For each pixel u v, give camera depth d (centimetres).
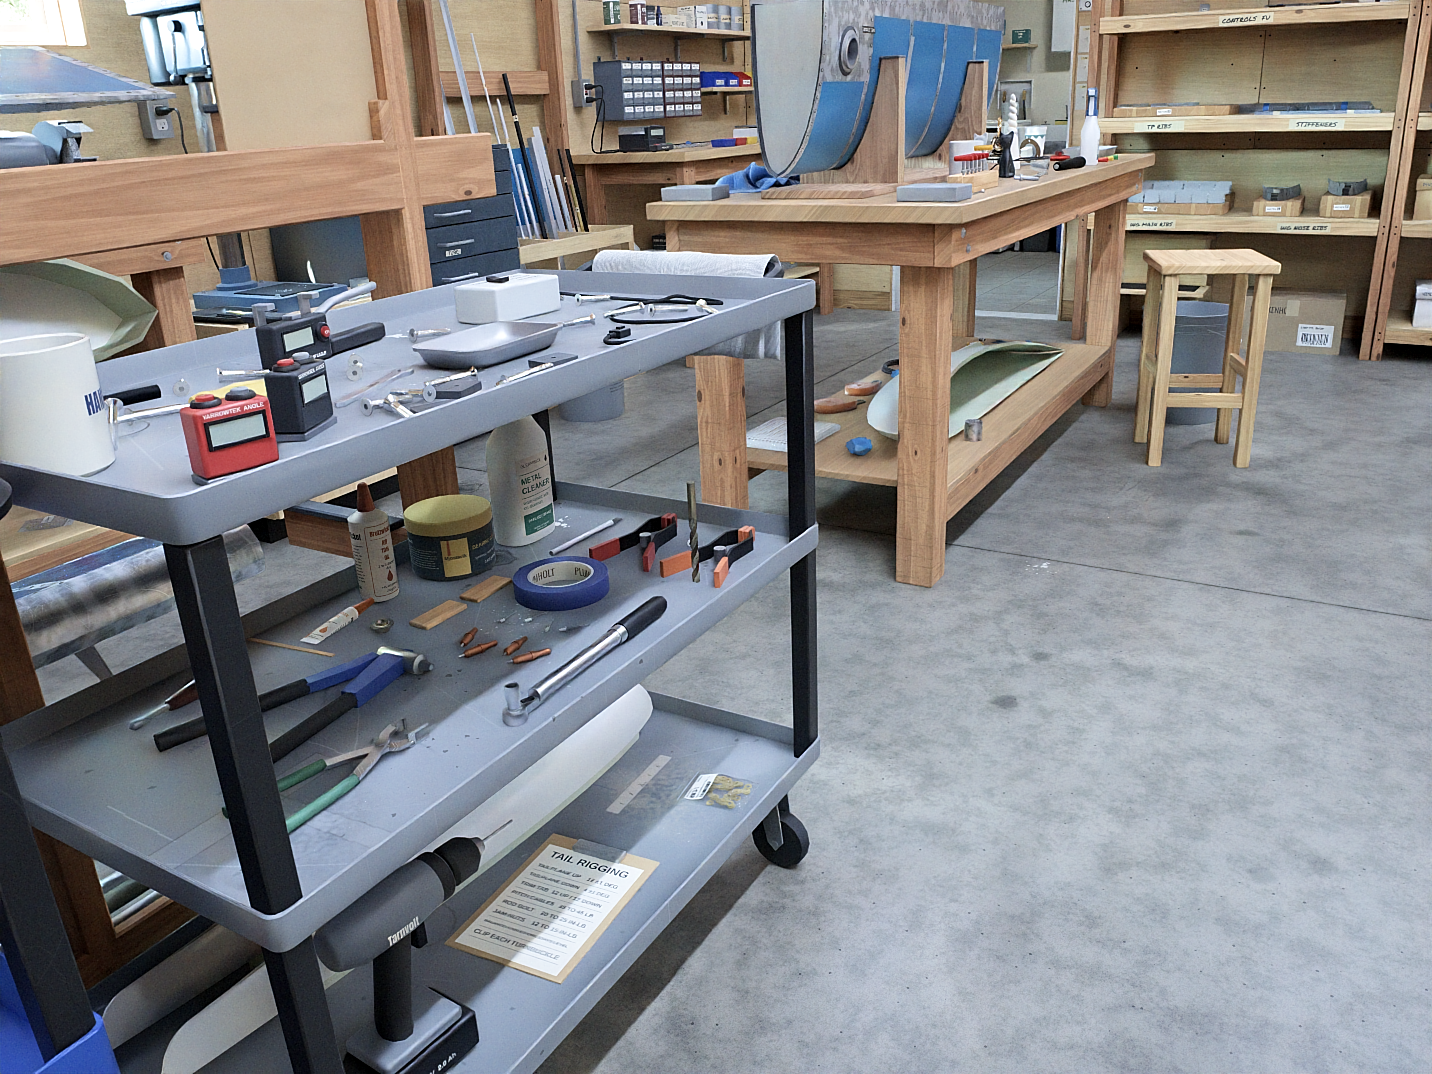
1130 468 332.4
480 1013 117.8
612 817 150.2
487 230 375.4
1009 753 191.3
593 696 109.5
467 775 101.1
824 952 148.2
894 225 229.0
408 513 144.5
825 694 213.4
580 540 154.8
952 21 280.5
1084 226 489.5
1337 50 456.6
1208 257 320.2
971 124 300.2
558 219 452.1
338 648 126.8
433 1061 107.9
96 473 83.5
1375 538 273.2
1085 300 506.6
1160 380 323.8
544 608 133.8
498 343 123.4
